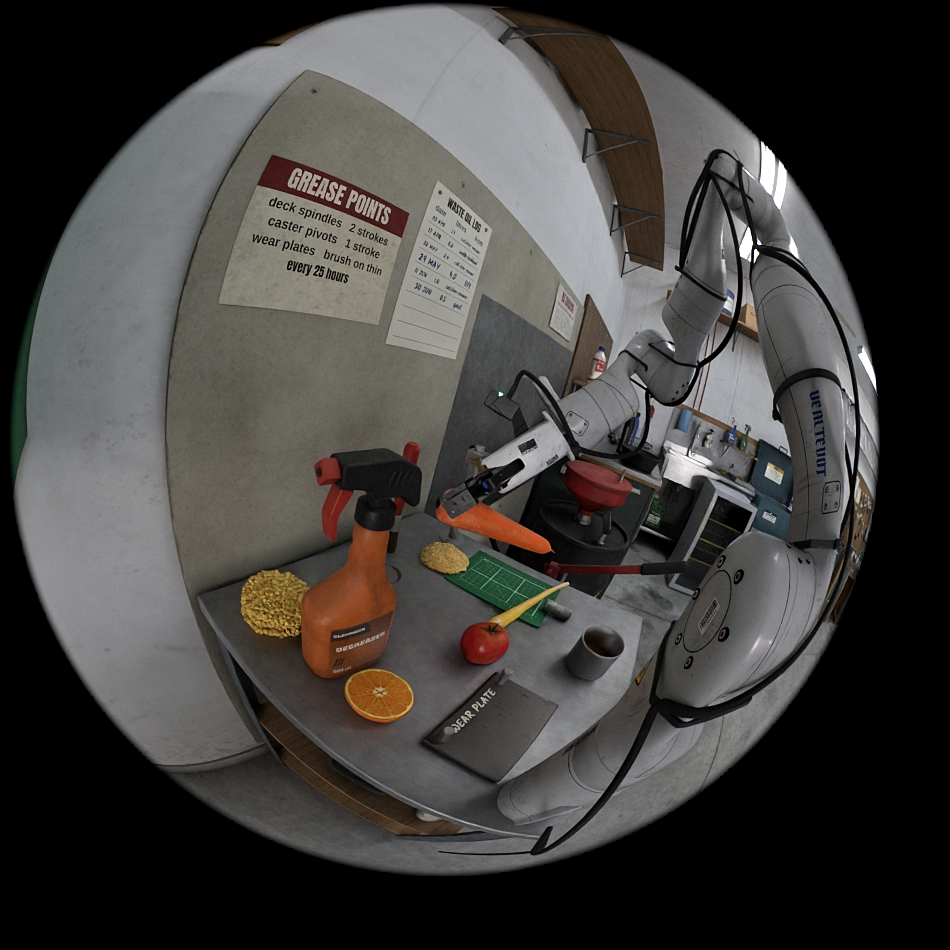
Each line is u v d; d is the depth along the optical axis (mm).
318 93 201
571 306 1231
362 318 456
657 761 78
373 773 191
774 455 2214
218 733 387
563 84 588
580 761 127
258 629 327
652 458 1400
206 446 322
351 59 180
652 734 88
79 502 173
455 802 165
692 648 105
